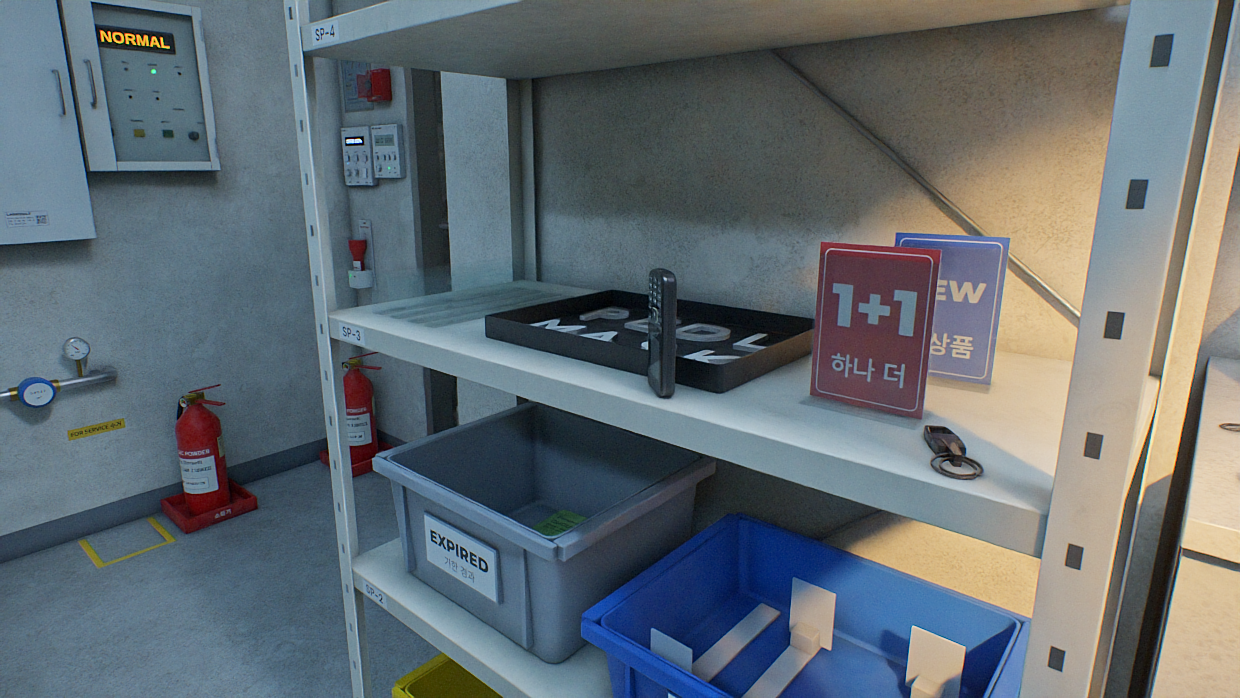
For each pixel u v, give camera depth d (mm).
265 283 2663
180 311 2457
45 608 1960
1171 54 367
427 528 1045
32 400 2075
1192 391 1166
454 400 2764
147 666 1729
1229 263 1108
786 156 993
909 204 894
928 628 897
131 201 2297
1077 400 422
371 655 1764
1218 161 693
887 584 928
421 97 2472
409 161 2535
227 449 2651
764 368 741
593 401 706
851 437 574
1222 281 1117
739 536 1064
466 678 1307
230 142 2495
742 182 1047
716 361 772
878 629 941
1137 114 380
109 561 2192
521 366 782
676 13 732
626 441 1202
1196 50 360
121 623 1893
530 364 790
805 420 612
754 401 662
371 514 2479
